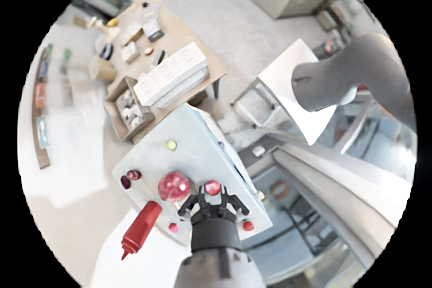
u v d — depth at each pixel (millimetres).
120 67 448
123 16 345
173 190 194
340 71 155
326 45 683
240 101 1240
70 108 213
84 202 164
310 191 454
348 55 105
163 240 343
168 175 214
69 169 159
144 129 522
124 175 278
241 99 1235
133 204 349
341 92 190
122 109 444
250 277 53
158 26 356
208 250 96
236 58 1136
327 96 252
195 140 254
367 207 106
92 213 170
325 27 810
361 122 352
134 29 352
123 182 255
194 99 982
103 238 147
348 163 301
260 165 910
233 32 1056
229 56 1132
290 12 774
